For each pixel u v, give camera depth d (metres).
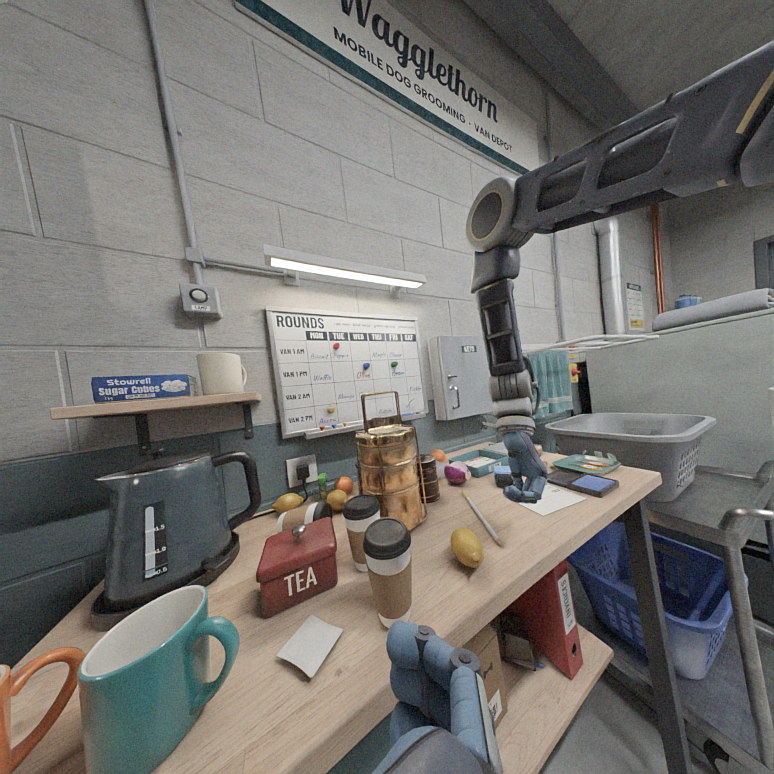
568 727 0.781
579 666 0.697
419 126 0.956
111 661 0.225
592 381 1.369
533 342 1.279
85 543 0.492
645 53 1.387
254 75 0.684
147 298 0.548
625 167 0.266
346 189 0.794
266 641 0.286
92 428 0.501
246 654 0.276
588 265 1.607
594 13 1.206
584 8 1.185
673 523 0.653
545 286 1.355
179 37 0.609
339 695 0.228
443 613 0.290
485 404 0.963
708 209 2.196
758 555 1.281
